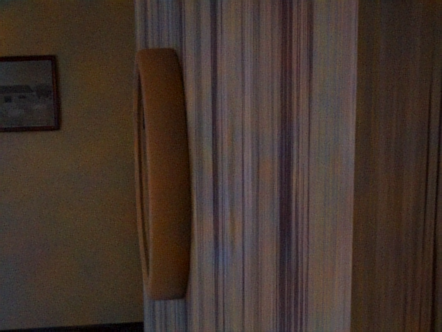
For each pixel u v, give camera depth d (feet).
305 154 1.586
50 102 10.437
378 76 1.279
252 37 2.014
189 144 3.269
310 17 1.510
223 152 2.497
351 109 1.306
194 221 3.224
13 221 10.765
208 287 2.931
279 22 1.741
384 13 1.260
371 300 1.356
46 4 10.238
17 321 11.052
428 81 1.288
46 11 10.255
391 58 1.275
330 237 1.449
